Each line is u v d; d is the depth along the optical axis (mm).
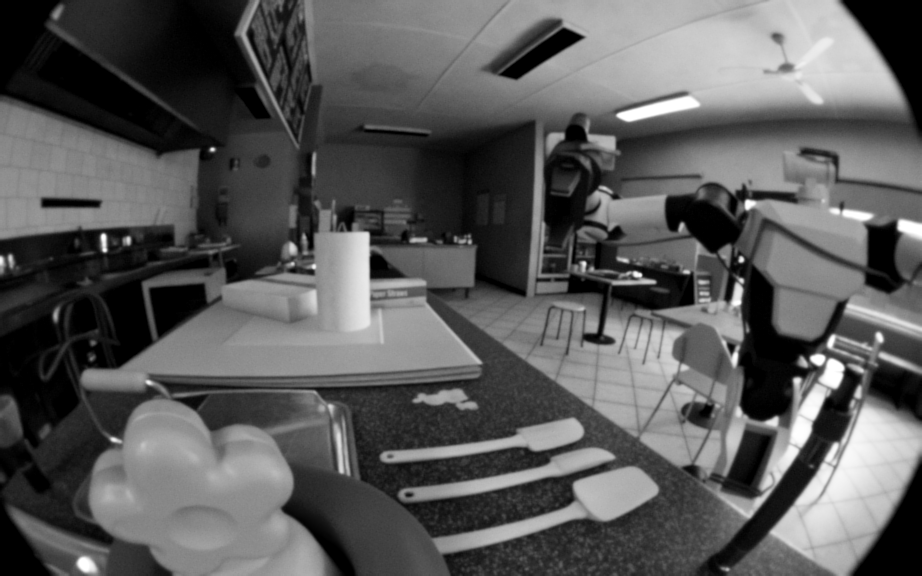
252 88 2537
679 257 3965
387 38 2180
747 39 1095
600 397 1942
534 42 2112
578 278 5443
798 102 1478
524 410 421
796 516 554
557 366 2462
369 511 67
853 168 1262
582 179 343
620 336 3203
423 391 470
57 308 596
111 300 1155
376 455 316
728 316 1444
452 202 7322
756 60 1283
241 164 4410
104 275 1308
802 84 956
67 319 689
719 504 194
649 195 4366
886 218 181
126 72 736
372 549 54
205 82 1702
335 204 6439
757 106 2007
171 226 2478
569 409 420
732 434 413
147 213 2288
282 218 4924
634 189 4643
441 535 211
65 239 1096
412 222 4450
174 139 2307
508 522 226
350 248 634
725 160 2974
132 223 2027
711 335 1046
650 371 2300
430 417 401
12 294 464
